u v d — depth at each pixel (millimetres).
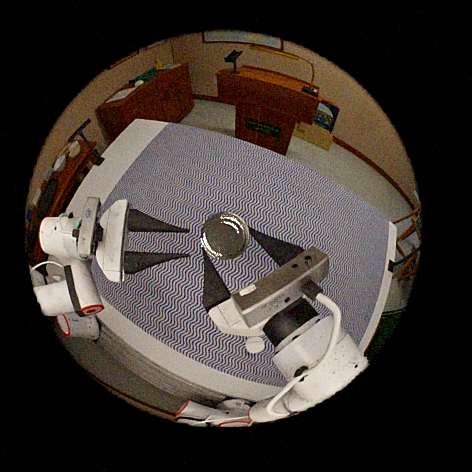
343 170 1831
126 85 1285
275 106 893
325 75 1110
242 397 508
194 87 2130
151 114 1538
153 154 919
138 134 996
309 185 825
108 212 292
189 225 773
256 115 1084
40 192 868
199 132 961
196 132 962
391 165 1539
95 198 239
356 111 1314
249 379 546
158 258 295
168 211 798
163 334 624
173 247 743
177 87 1615
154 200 819
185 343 612
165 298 675
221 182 838
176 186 839
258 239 291
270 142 1261
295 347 133
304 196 805
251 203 798
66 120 836
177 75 1407
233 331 194
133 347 597
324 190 815
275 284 146
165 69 1325
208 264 270
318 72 1130
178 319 646
